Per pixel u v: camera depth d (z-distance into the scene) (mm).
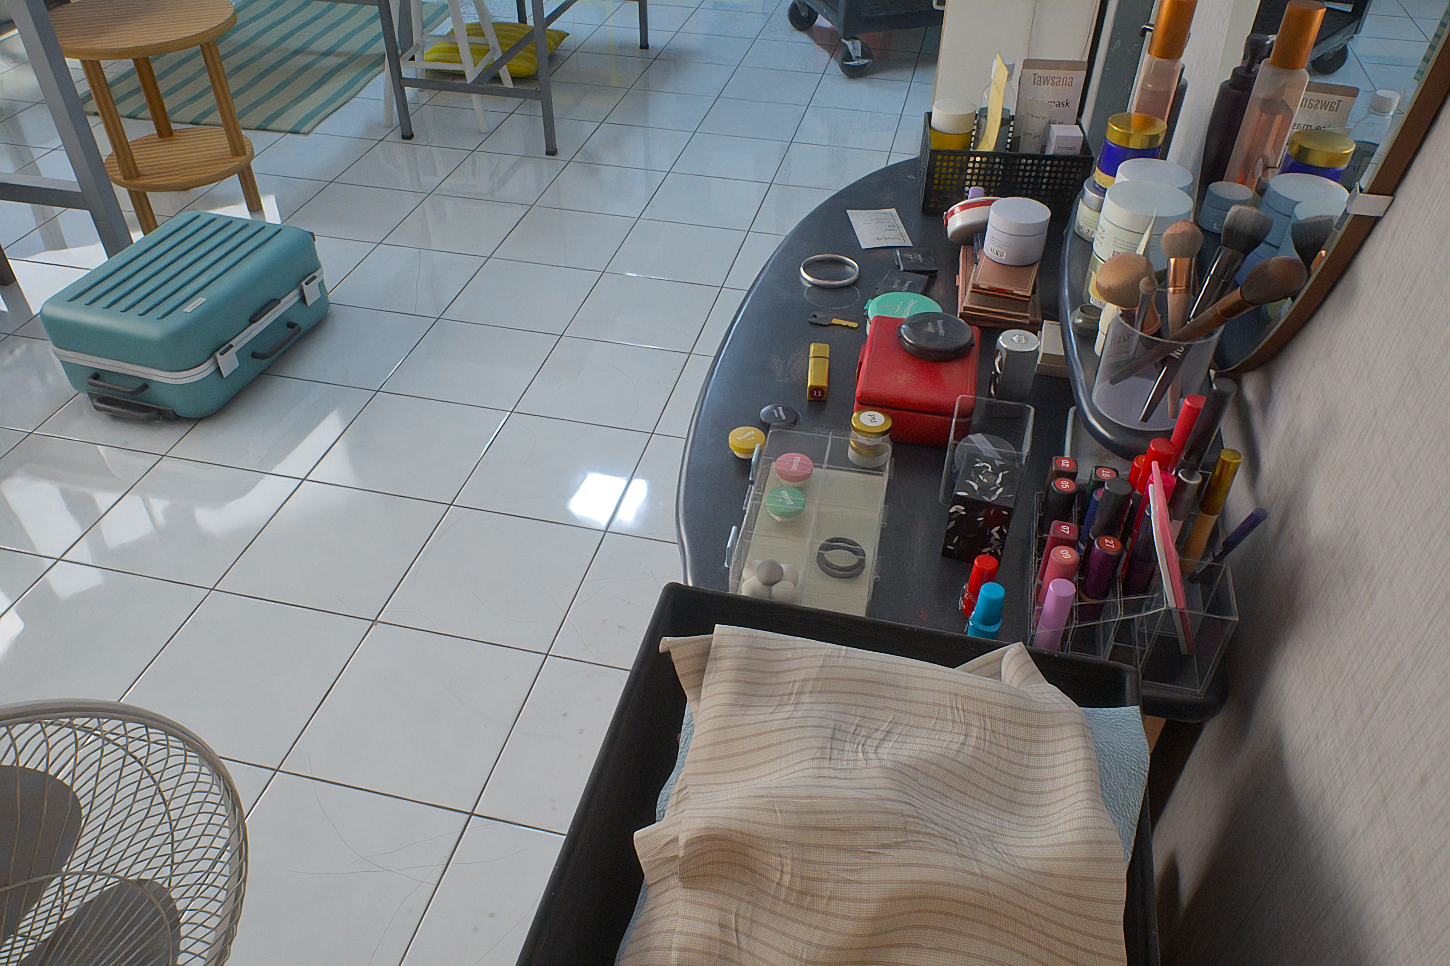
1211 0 1309
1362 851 564
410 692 1673
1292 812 664
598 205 2954
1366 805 568
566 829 1494
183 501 2011
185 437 2158
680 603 789
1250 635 794
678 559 1902
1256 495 832
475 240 2796
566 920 636
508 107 3485
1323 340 742
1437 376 566
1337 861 591
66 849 681
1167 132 1194
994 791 598
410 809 1516
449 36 3430
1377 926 535
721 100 3542
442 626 1778
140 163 2777
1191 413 772
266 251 2287
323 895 1417
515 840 1480
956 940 540
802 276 1207
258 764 1571
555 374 2335
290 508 1998
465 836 1484
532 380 2317
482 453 2125
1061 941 535
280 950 1361
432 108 3475
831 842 561
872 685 657
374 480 2061
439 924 1388
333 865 1450
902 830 560
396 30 3212
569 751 1592
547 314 2522
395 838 1481
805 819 567
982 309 1110
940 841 556
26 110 3441
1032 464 960
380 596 1829
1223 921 753
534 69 3619
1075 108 1332
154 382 2130
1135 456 851
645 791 805
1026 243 1106
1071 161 1272
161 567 1878
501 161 3169
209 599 1821
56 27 2539
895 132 3350
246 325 2217
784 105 3513
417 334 2453
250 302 2215
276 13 4187
